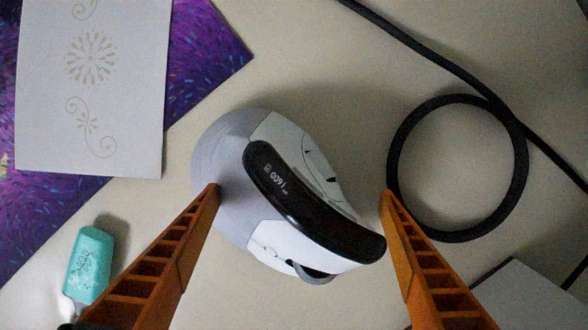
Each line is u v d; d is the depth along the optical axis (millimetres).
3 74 209
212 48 208
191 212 155
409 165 220
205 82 211
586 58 210
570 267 231
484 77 213
